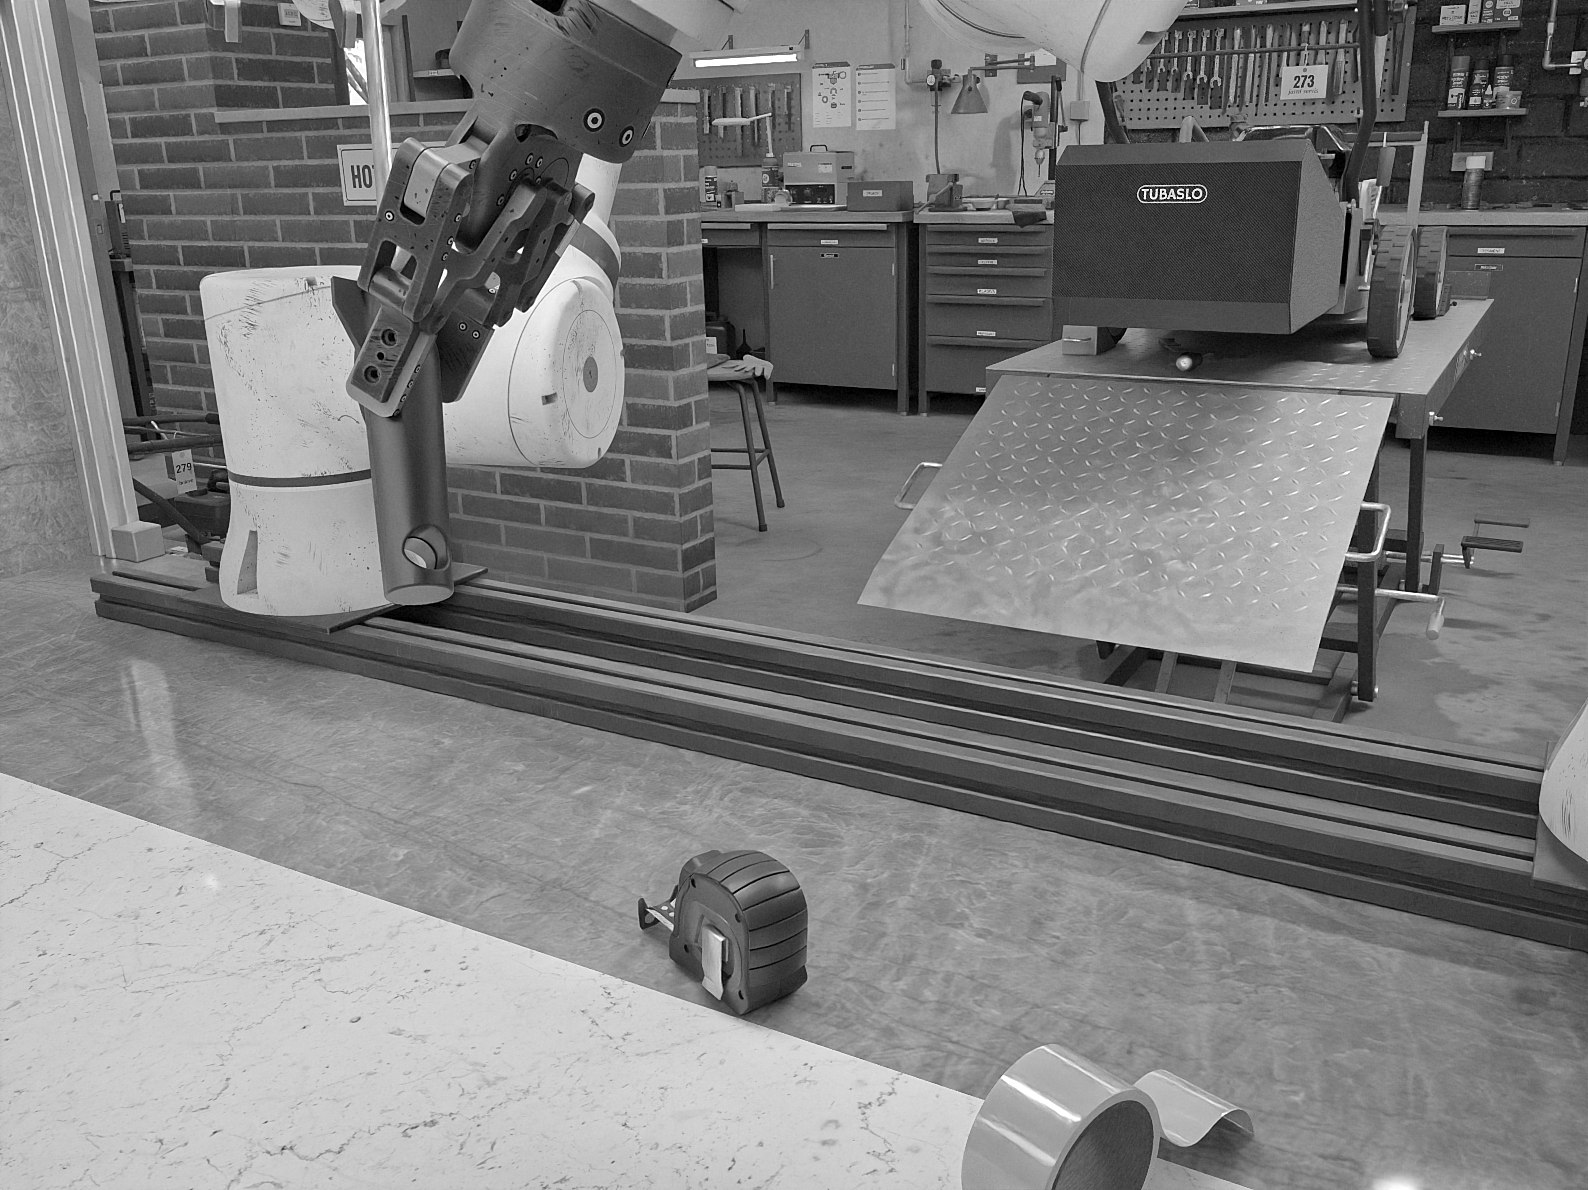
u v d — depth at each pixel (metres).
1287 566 1.913
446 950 0.759
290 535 1.181
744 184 7.038
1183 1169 0.584
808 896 0.807
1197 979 0.718
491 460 1.150
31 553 1.501
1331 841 0.785
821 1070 0.653
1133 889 0.807
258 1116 0.630
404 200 0.467
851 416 6.244
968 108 5.977
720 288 7.282
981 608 1.998
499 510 3.816
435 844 0.880
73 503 1.535
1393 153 2.507
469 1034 0.686
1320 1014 0.687
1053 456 2.245
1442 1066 0.646
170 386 4.381
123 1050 0.680
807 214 6.119
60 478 1.518
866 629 3.446
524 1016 0.699
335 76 4.511
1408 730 2.777
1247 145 2.061
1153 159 2.106
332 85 4.270
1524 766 0.865
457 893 0.820
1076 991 0.710
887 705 1.064
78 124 5.234
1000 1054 0.662
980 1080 0.644
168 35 3.941
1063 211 2.188
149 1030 0.695
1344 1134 0.603
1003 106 6.267
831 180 6.455
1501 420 5.009
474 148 0.483
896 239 5.996
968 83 5.972
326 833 0.897
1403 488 4.716
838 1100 0.632
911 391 6.251
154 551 1.543
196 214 4.097
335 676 1.173
